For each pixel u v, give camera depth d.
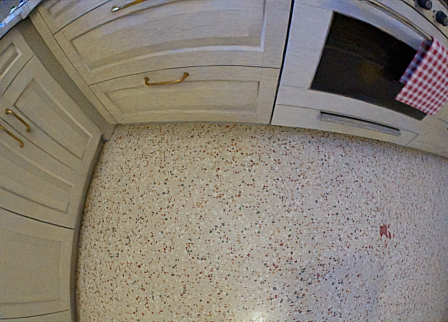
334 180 0.753
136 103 0.699
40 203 0.438
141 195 0.783
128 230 0.719
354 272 0.574
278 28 0.364
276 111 0.688
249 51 0.451
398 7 0.159
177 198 0.769
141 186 0.801
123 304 0.574
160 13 0.336
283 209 0.722
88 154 0.734
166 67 0.522
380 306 0.467
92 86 0.575
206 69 0.530
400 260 0.542
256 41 0.420
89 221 0.739
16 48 0.188
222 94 0.637
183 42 0.435
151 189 0.792
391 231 0.616
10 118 0.264
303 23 0.329
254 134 0.873
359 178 0.745
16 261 0.256
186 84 0.605
